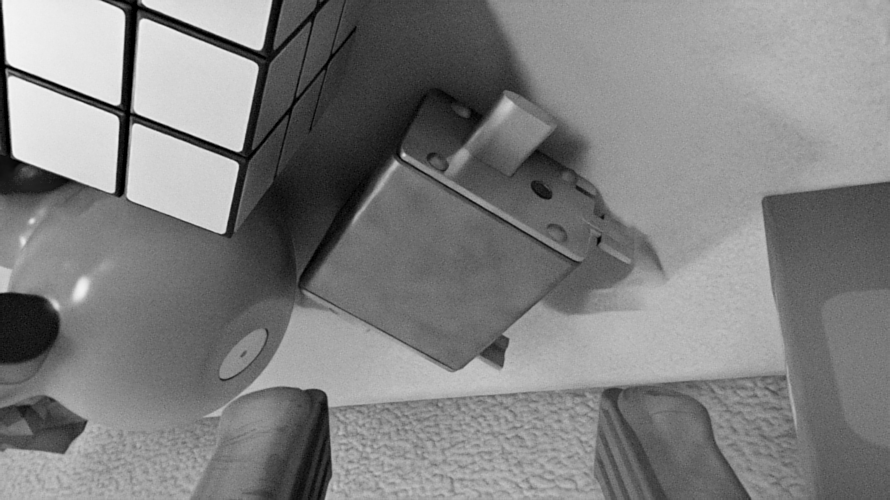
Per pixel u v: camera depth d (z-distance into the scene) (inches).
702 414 4.04
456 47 6.47
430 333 7.11
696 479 3.54
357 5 6.09
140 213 6.06
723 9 5.84
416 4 6.30
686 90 6.30
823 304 5.55
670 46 6.09
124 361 6.08
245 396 4.20
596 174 6.98
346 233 6.53
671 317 7.89
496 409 11.64
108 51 4.50
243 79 4.42
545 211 6.36
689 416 4.00
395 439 11.86
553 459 10.53
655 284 7.66
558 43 6.26
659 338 8.11
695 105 6.37
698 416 4.01
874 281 5.60
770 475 9.28
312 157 7.53
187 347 6.28
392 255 6.58
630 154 6.78
